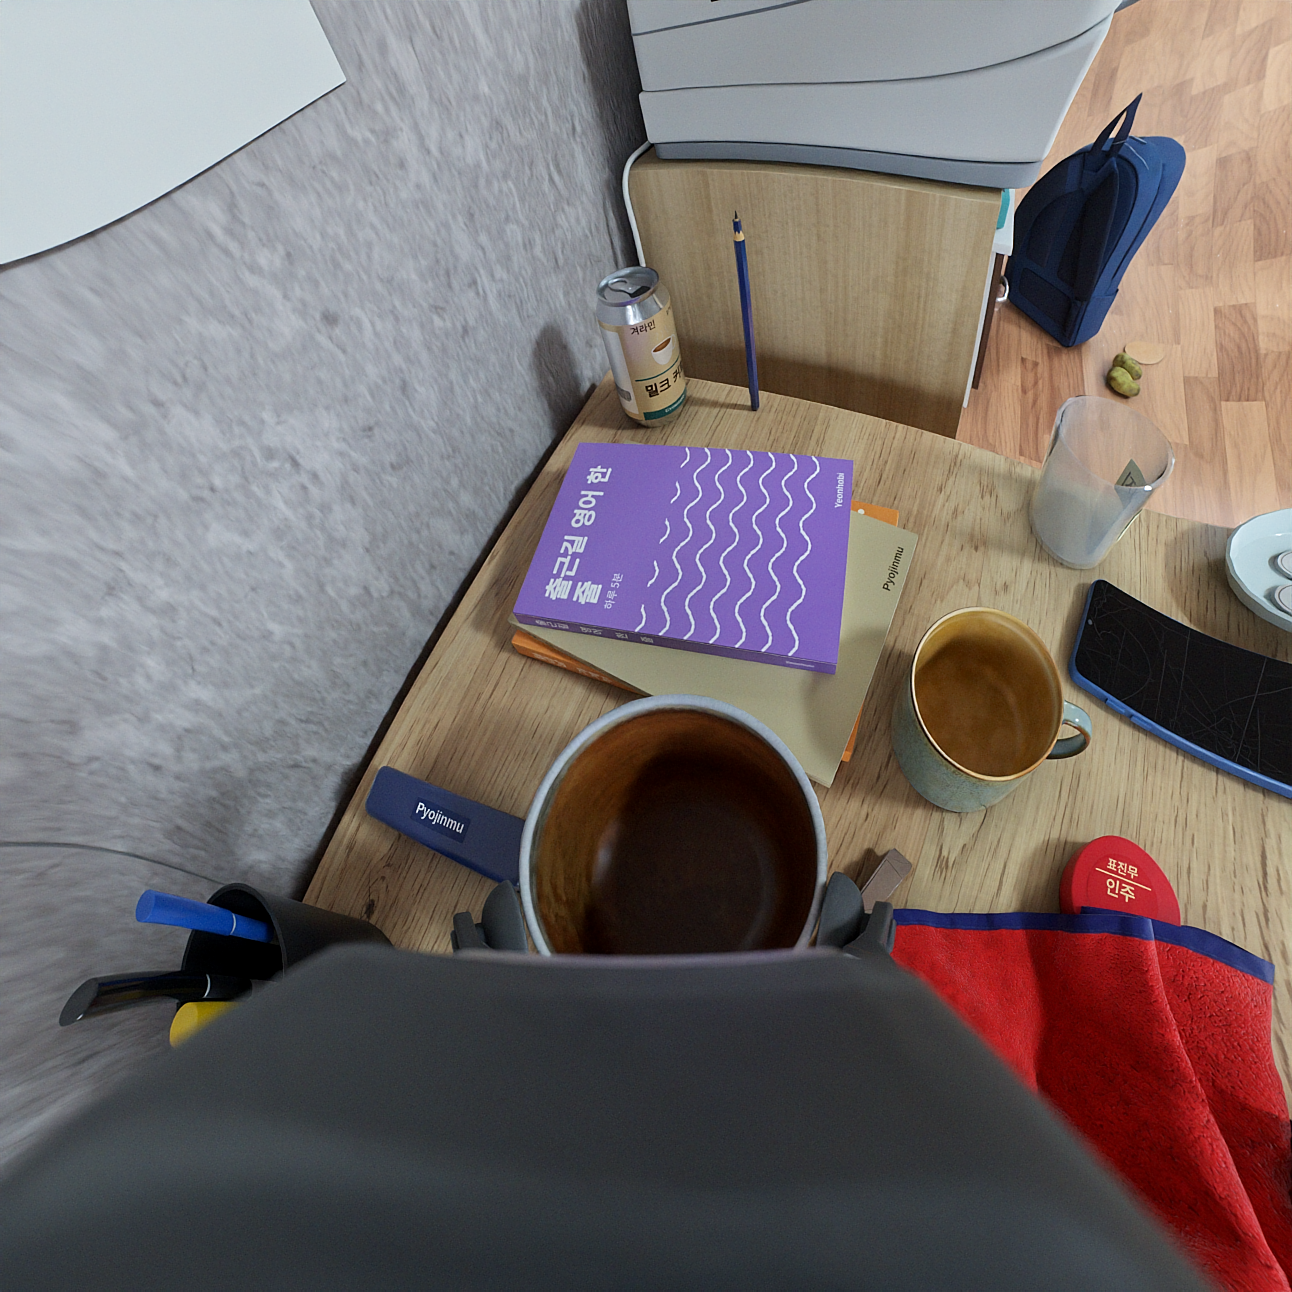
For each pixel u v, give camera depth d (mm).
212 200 183
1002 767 256
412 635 390
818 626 289
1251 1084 169
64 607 177
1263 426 1063
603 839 275
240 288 207
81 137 155
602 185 418
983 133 271
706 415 424
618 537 346
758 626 298
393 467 334
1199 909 203
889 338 420
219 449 226
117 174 160
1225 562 258
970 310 358
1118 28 2201
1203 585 268
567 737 329
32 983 201
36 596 169
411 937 292
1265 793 217
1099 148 1036
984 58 249
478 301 351
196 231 182
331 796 352
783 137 336
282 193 206
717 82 320
